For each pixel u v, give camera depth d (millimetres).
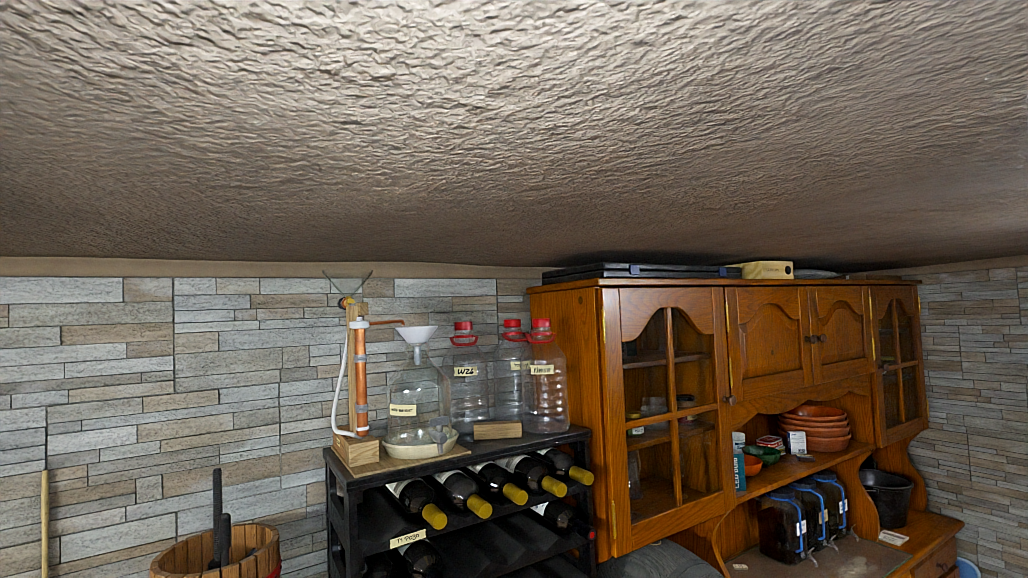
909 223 1039
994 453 2050
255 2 230
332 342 1158
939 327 2205
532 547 1094
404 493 980
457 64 295
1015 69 341
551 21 257
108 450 929
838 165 561
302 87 314
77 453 905
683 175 583
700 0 247
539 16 252
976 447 2099
